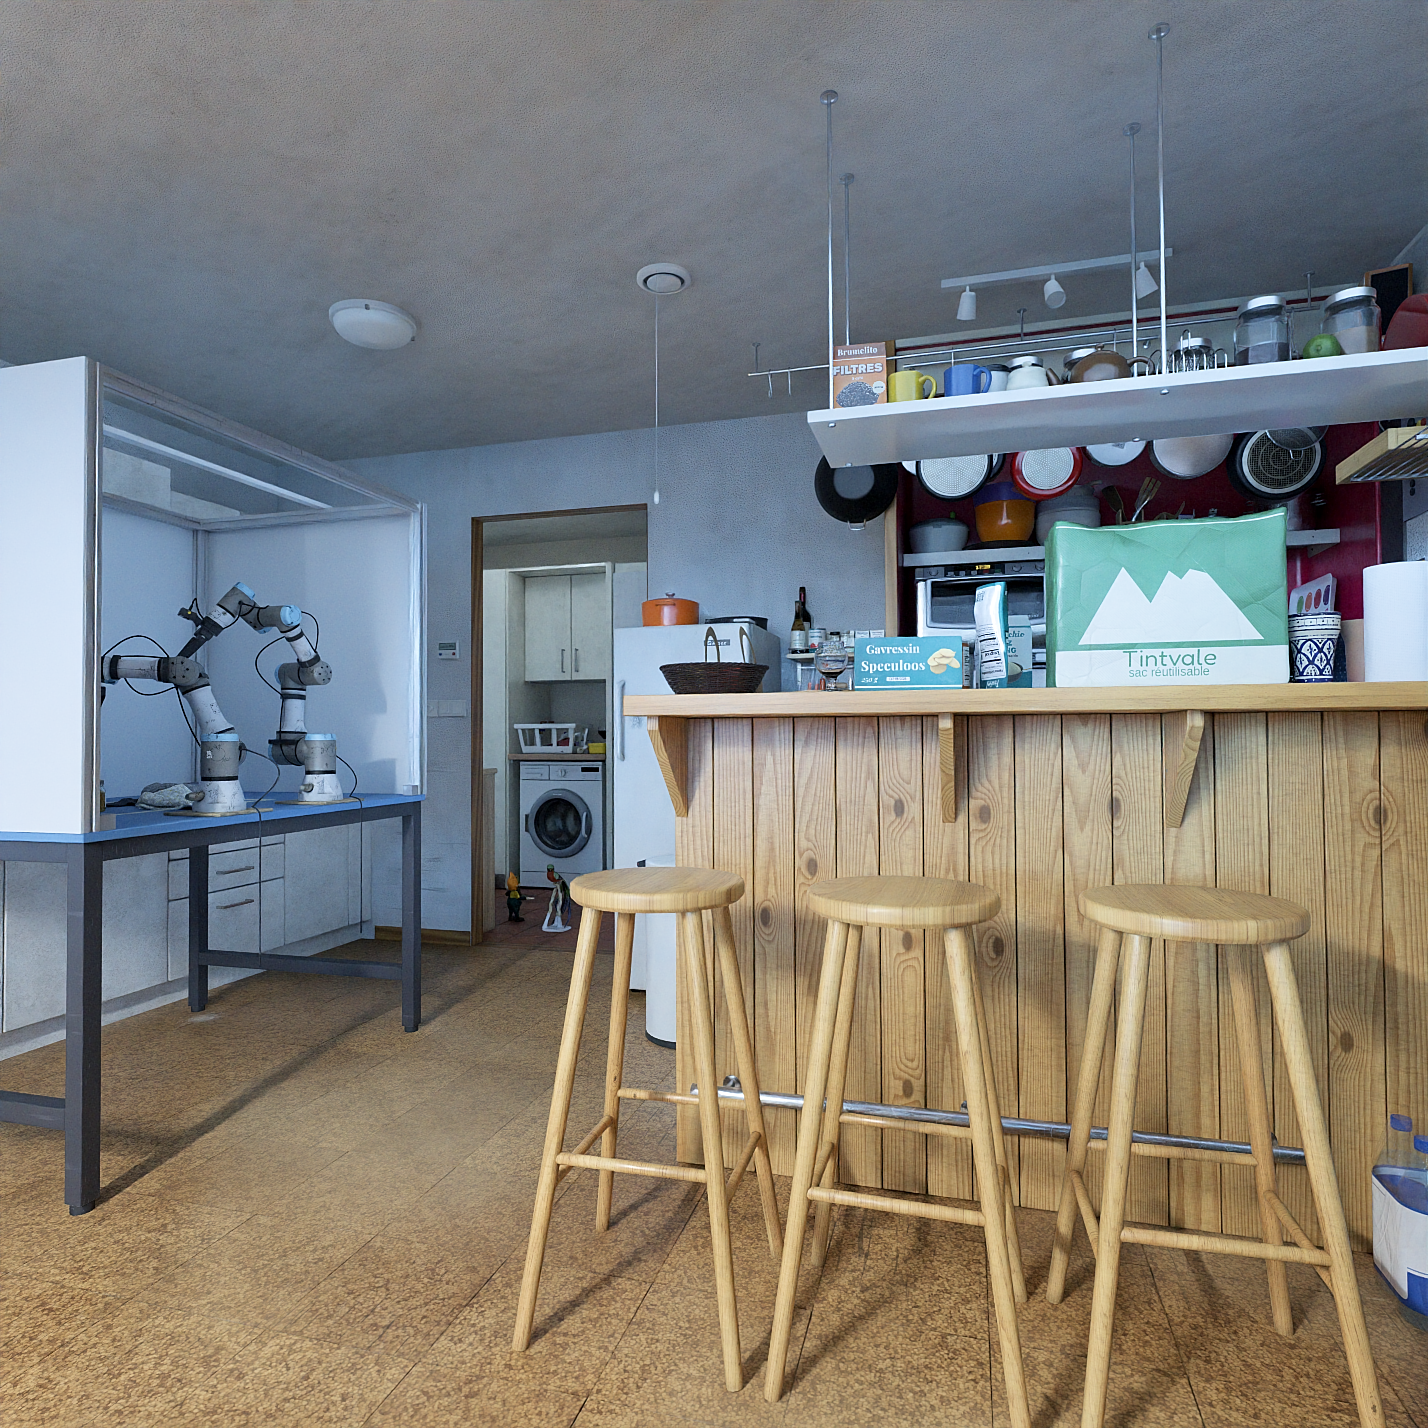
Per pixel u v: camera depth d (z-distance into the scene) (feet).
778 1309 4.555
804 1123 4.646
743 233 8.355
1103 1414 4.122
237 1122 7.806
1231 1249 4.092
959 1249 5.824
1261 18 5.867
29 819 6.399
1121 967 6.174
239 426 7.708
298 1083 8.670
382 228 8.240
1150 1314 5.164
